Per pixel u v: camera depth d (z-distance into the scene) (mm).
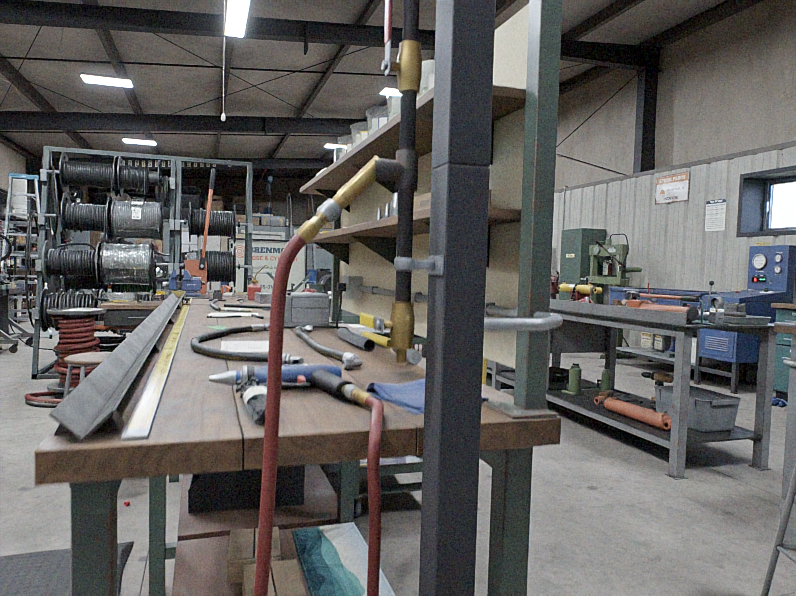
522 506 969
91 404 884
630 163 8678
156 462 765
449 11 747
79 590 769
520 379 991
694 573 2248
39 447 733
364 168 741
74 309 4755
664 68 8044
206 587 1661
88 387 936
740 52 6909
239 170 18145
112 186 5832
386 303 1804
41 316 5400
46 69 8265
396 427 868
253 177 19696
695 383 6148
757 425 3496
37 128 9794
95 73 8503
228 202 19590
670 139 7939
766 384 3448
